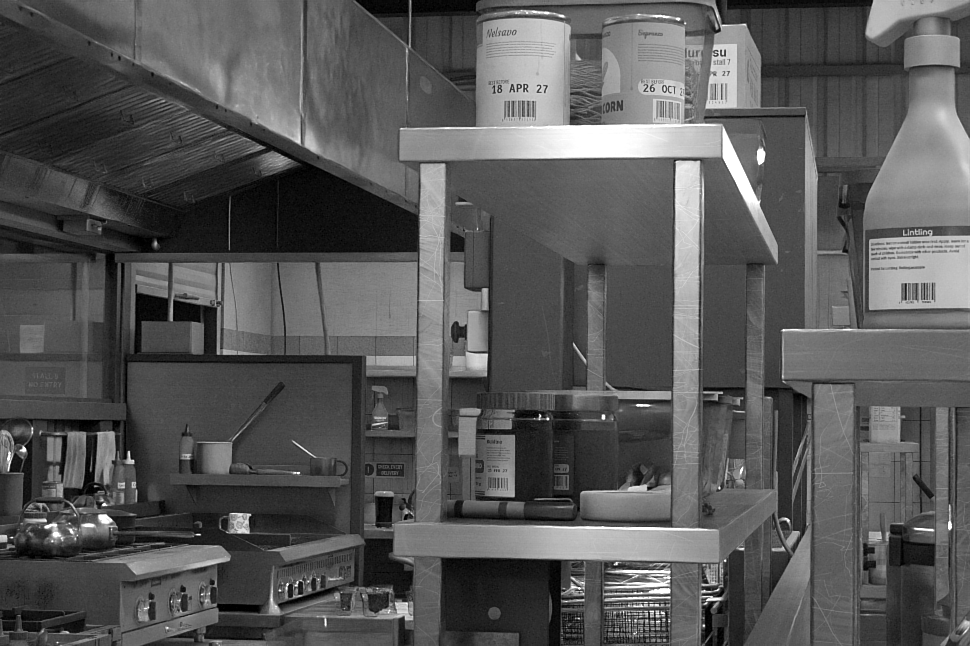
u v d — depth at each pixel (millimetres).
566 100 1926
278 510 8661
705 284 4074
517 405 1996
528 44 1903
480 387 10743
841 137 10526
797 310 4041
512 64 1903
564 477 2085
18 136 6681
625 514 1873
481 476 2008
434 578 1818
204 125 7332
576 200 2134
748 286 2926
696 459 1783
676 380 1790
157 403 8774
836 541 1190
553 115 1909
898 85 10513
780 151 4061
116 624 6040
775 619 2049
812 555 1193
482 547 1808
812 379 1194
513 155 1820
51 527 6185
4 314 11187
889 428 7084
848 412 1192
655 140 1799
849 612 1187
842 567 1189
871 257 1283
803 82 10573
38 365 11134
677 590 1781
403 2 10136
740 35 4282
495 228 3979
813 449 1195
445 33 10932
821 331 1194
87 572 6063
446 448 1838
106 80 6398
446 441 1837
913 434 10354
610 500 1878
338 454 8628
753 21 10632
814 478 1194
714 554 1773
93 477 8493
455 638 1909
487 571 1916
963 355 1179
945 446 3893
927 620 3664
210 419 8731
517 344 3960
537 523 1829
